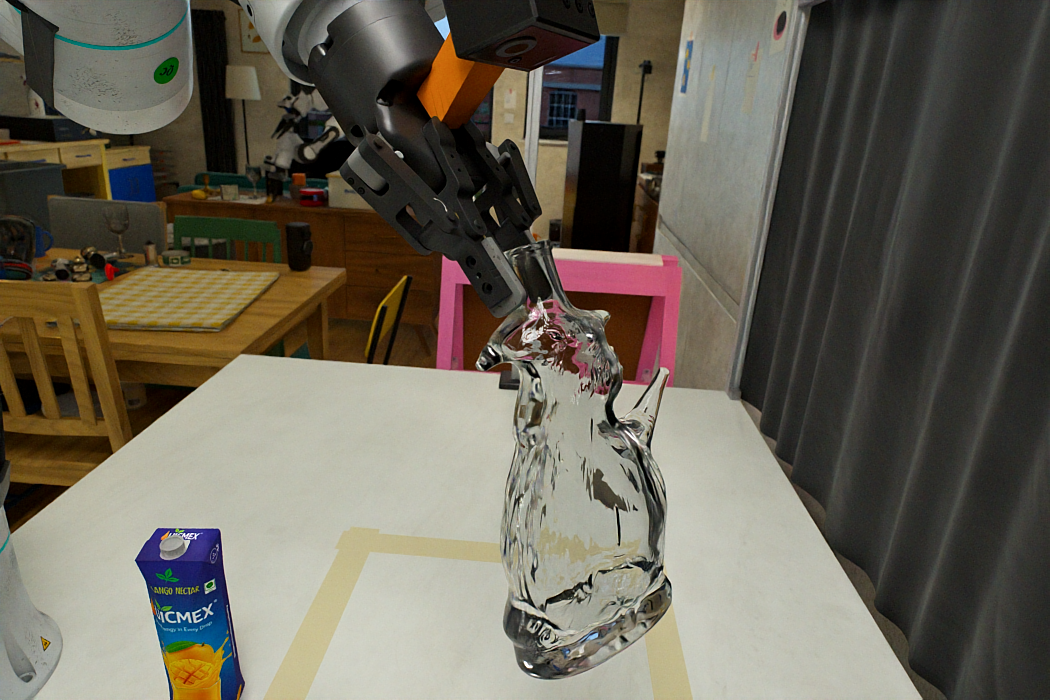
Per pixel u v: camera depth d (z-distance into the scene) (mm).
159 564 456
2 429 536
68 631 596
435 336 3994
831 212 864
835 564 751
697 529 798
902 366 680
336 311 3563
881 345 708
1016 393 510
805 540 790
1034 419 500
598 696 564
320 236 3429
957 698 552
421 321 3556
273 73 6142
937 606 584
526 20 288
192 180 6518
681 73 2623
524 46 313
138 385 1894
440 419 1032
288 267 2343
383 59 336
